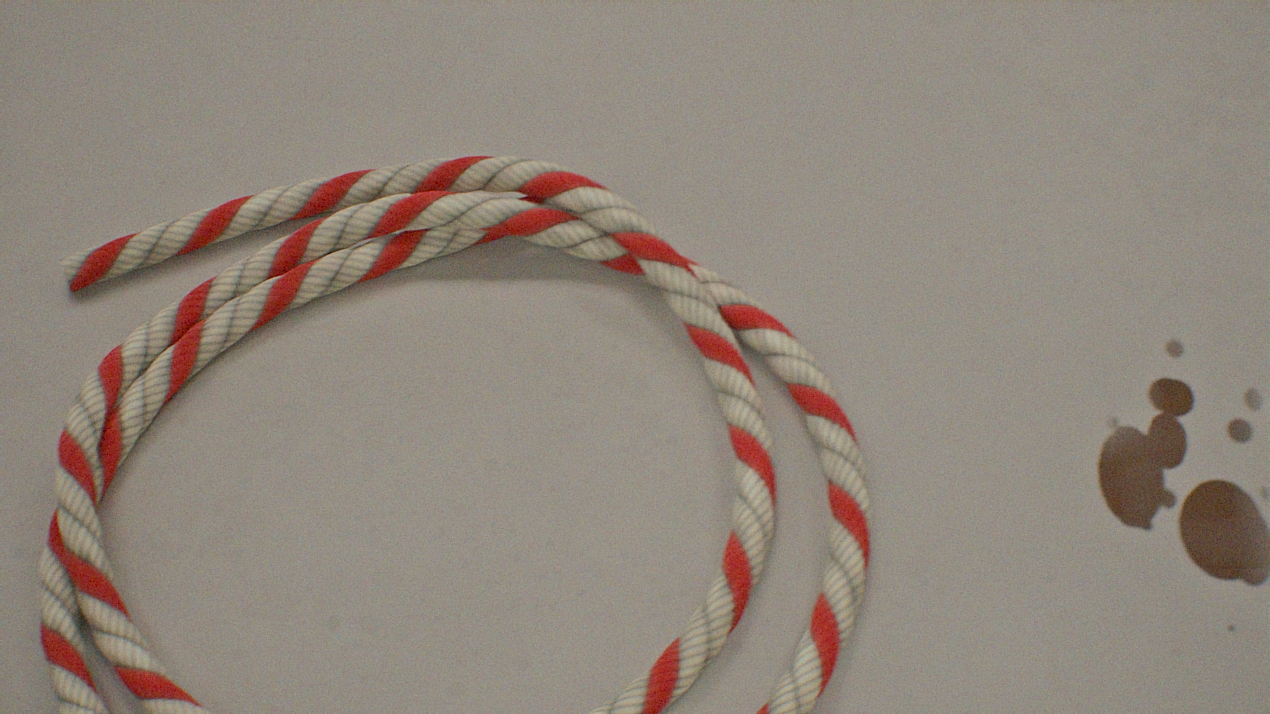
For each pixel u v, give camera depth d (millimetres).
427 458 609
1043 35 703
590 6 721
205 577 588
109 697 565
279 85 705
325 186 661
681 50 706
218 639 575
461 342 635
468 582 583
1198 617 565
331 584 585
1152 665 557
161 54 717
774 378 621
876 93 690
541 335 635
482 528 594
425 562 588
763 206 662
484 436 613
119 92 707
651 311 638
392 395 624
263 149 687
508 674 565
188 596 584
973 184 664
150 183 680
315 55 713
